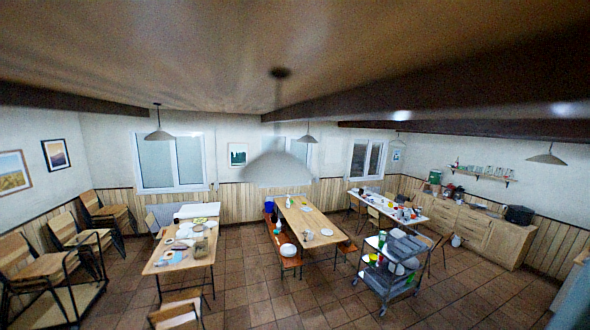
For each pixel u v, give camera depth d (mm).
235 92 1239
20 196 1801
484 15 292
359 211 3983
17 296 1704
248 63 642
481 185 3603
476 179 3685
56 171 2245
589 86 273
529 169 2933
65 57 588
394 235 2493
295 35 426
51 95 1241
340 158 4553
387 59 529
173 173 3399
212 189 3645
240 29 407
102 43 482
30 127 1918
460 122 1917
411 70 594
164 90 1233
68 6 315
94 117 2693
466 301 2344
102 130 2772
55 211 2210
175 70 747
